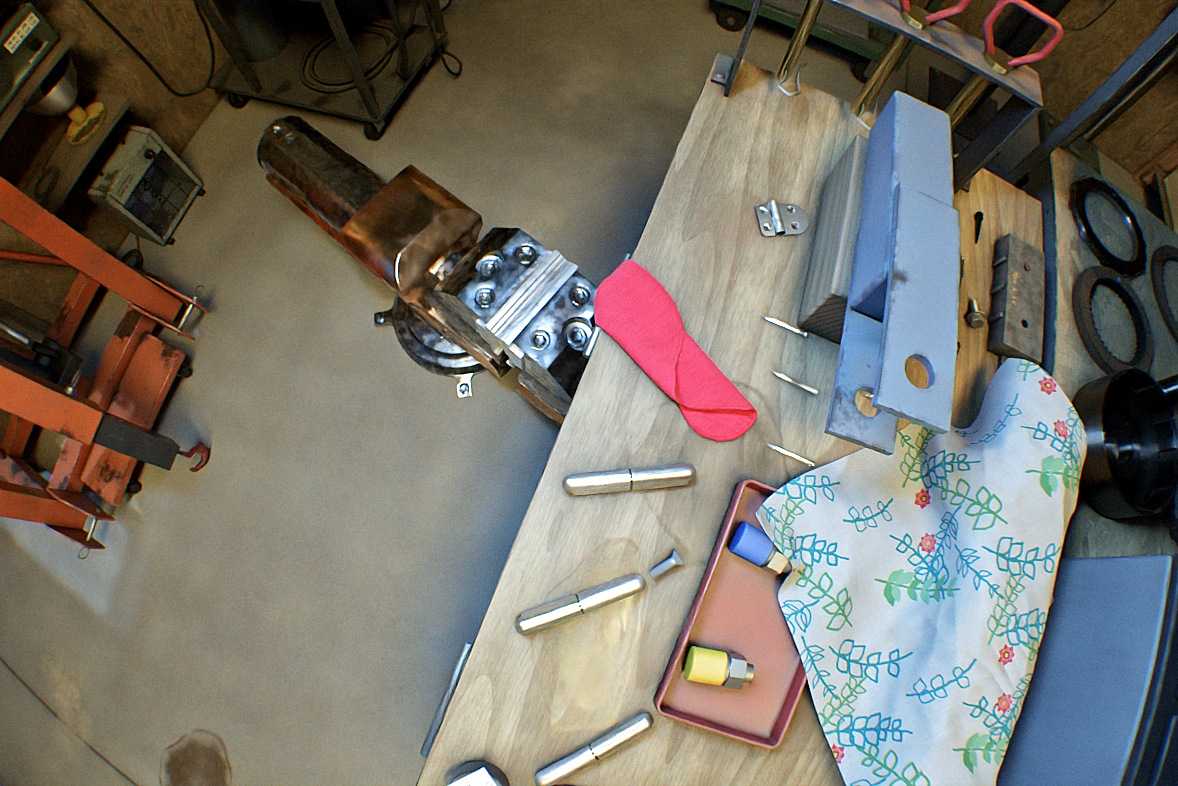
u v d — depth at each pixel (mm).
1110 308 563
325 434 1393
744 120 602
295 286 1499
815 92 621
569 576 471
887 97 1765
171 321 1340
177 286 1493
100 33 1082
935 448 476
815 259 531
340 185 1136
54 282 1298
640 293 535
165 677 1198
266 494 1346
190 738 1158
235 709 1192
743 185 577
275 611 1269
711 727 418
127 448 998
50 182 1078
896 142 416
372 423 1405
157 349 1305
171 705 1178
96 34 1070
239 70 1534
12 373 745
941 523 455
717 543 471
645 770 427
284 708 1204
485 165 1615
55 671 1161
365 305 1488
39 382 807
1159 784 240
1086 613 387
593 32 1784
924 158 412
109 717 1146
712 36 1800
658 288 535
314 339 1459
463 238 1120
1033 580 382
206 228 1547
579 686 446
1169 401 509
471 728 433
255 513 1331
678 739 435
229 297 1486
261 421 1395
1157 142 1557
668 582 471
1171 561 310
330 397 1419
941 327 350
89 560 1265
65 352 1033
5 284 1113
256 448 1376
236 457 1367
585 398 511
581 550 477
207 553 1296
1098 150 1801
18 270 1146
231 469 1358
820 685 428
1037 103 416
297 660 1239
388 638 1267
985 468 419
